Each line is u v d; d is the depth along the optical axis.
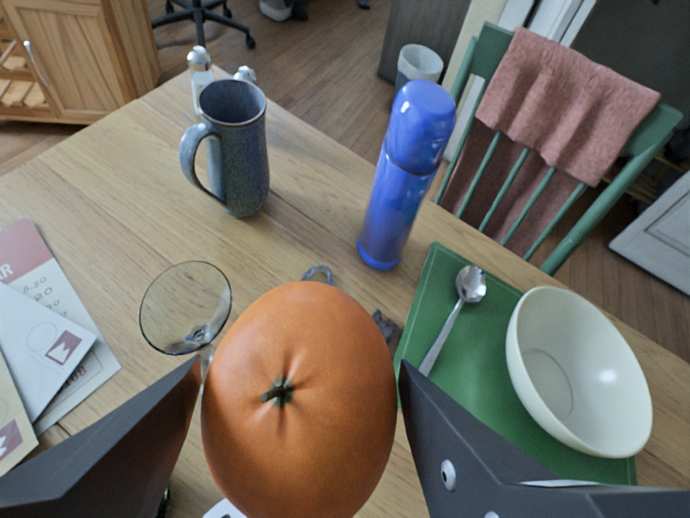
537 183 0.765
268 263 0.412
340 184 0.510
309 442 0.094
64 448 0.069
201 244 0.408
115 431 0.075
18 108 1.305
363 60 2.264
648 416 0.319
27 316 0.321
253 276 0.399
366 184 0.522
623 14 1.752
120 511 0.075
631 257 1.676
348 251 0.446
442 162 1.835
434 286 0.435
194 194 0.446
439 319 0.410
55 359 0.307
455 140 1.764
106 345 0.327
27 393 0.290
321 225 0.461
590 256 1.665
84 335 0.320
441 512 0.091
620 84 0.566
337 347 0.104
